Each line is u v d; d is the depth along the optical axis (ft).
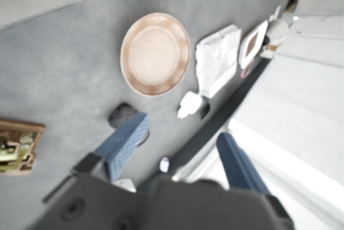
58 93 0.392
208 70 0.977
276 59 2.866
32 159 0.400
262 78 2.480
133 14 0.433
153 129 0.996
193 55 0.845
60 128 0.457
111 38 0.430
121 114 0.607
